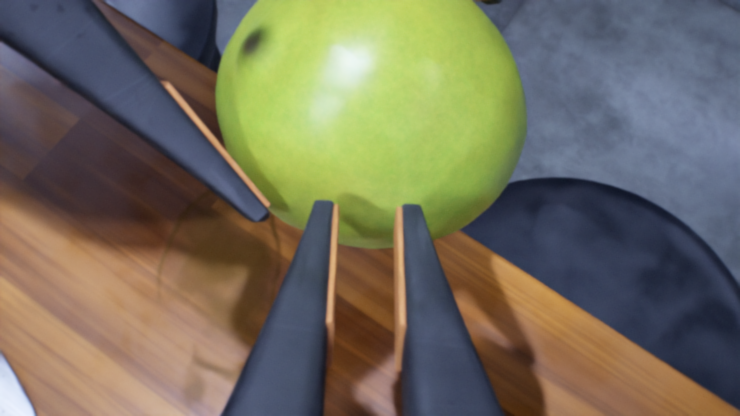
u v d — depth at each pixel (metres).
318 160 0.190
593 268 0.861
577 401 0.536
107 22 0.175
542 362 0.545
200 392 0.532
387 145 0.189
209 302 0.553
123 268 0.560
